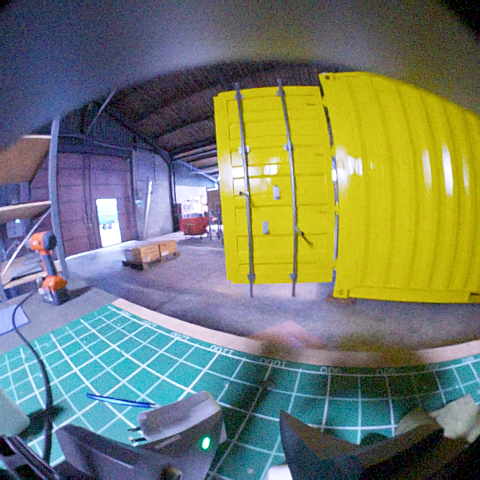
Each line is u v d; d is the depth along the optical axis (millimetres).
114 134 6224
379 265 1584
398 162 1300
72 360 252
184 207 9363
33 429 74
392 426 95
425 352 182
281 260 2026
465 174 815
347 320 1561
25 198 3420
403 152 1223
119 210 6989
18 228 1841
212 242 6179
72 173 5001
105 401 179
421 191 1212
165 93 5255
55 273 472
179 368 276
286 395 206
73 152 4757
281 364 271
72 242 5222
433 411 73
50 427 96
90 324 388
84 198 5555
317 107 1597
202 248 5387
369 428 111
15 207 523
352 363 234
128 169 7200
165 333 378
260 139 1817
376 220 1562
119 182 6871
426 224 1230
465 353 115
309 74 3914
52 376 194
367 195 1553
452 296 1068
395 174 1349
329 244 1873
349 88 1335
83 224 5593
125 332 373
